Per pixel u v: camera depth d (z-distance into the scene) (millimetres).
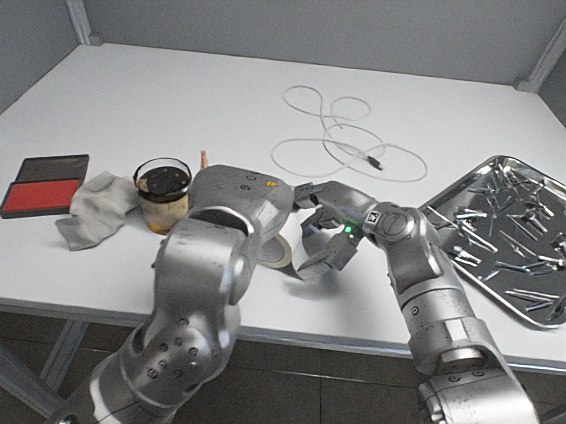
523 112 906
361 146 759
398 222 378
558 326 484
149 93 846
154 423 241
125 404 229
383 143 754
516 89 981
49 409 949
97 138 719
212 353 222
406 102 899
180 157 696
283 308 493
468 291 532
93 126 745
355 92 915
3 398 1117
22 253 524
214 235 215
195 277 203
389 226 383
